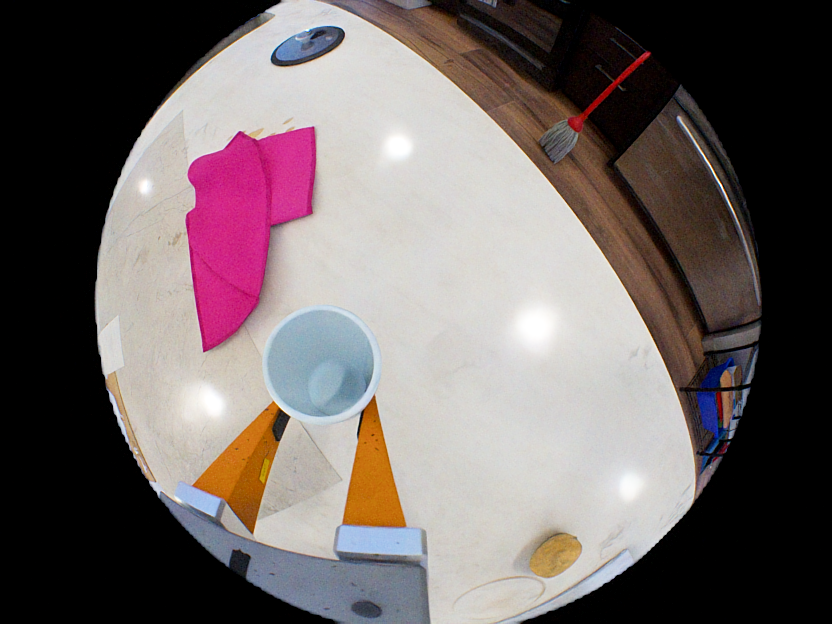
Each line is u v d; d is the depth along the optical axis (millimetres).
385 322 253
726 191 642
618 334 257
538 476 236
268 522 219
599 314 259
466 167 276
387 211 267
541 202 273
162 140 279
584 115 1038
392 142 278
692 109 553
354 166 273
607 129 1221
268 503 222
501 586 214
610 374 252
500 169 277
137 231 257
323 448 235
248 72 297
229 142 273
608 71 937
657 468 237
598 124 1336
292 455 232
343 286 256
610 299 262
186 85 303
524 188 275
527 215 271
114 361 227
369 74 293
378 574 51
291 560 50
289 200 257
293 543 217
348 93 288
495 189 273
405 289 257
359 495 88
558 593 208
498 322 256
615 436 243
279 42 309
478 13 1194
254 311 250
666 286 1237
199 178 232
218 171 238
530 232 268
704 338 1194
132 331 239
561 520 229
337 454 235
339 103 285
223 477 84
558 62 1107
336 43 299
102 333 229
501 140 283
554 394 248
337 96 287
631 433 243
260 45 310
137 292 246
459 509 230
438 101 288
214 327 242
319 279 256
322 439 236
